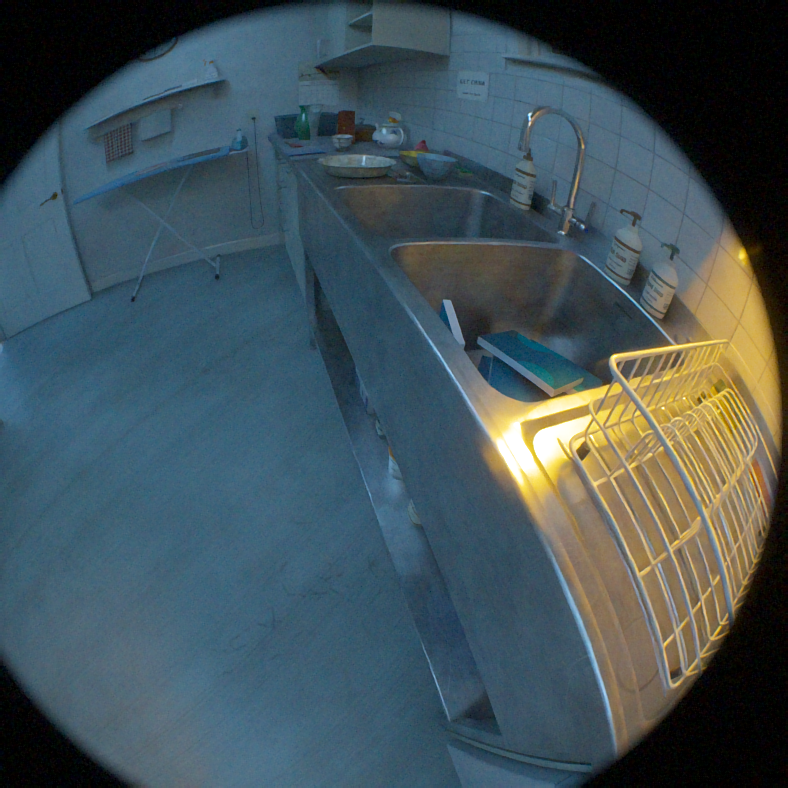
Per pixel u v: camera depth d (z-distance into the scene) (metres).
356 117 1.916
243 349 1.790
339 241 0.747
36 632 0.810
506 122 0.799
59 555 1.055
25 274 1.730
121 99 1.169
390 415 0.663
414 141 1.389
